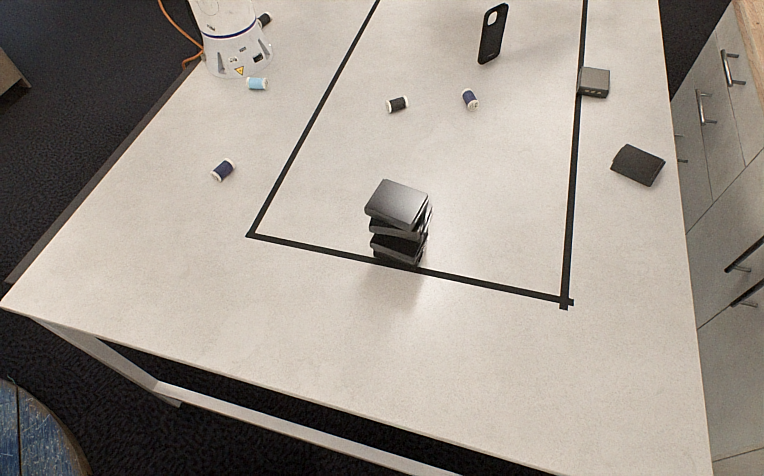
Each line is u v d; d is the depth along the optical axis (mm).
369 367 779
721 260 1159
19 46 2918
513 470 1384
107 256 942
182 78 1293
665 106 1120
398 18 1412
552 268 873
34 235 2010
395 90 1209
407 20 1403
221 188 1036
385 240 832
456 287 859
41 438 1454
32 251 963
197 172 1070
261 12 1474
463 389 750
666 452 681
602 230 917
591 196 969
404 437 1453
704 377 1123
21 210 2100
